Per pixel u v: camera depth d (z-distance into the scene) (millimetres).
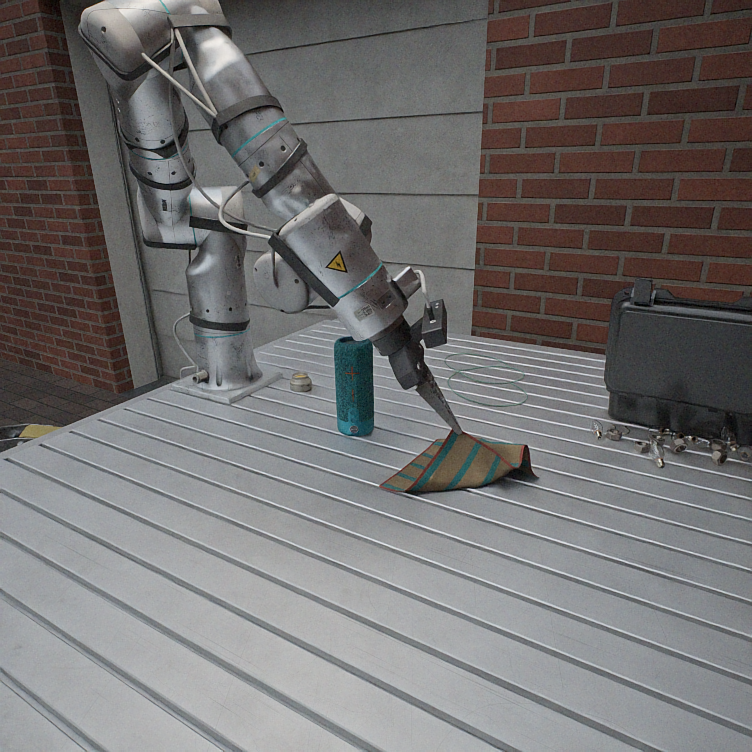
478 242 1873
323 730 486
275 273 783
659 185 1546
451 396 1183
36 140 2969
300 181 814
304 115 2428
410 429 1038
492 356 1425
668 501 814
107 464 931
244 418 1095
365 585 654
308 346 1527
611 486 852
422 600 638
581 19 1514
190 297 1157
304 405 1150
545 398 1166
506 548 713
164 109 841
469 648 566
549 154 1668
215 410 1133
